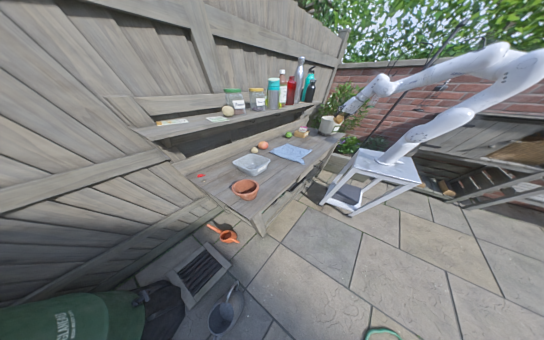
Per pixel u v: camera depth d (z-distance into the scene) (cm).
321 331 68.8
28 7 25.9
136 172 56.3
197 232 113.4
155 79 45.1
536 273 91.1
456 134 100.7
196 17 42.1
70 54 31.6
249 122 76.1
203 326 69.8
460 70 44.9
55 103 33.9
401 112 140.1
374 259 97.3
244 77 68.6
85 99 36.6
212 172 67.0
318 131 119.8
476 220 126.5
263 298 79.1
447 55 142.8
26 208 39.7
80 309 39.7
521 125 82.3
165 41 41.8
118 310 46.3
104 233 60.3
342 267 92.9
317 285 84.5
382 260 96.8
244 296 79.7
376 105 147.4
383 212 133.2
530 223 124.3
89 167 43.3
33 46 28.0
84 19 30.6
